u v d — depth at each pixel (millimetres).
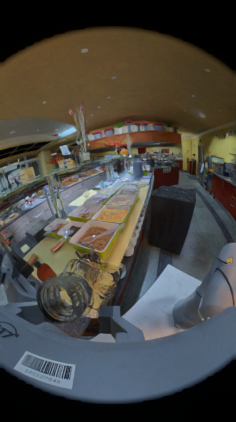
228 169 2309
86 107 1828
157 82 862
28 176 588
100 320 51
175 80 672
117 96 1477
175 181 4377
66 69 455
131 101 1726
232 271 127
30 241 884
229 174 2301
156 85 963
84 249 611
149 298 429
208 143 3464
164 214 1381
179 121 2875
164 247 1631
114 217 881
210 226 1866
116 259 637
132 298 1095
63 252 735
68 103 1431
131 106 2022
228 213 1995
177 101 1411
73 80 742
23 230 1762
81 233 763
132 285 1253
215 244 1441
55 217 1206
